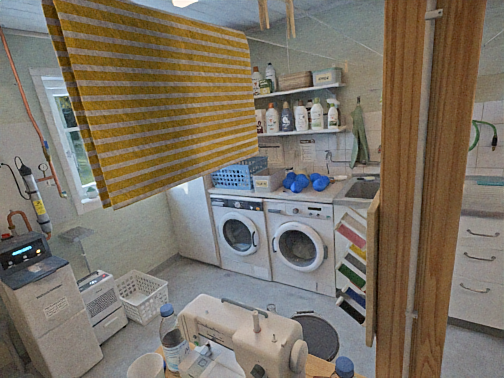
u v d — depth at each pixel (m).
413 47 0.316
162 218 2.982
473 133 1.912
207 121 0.644
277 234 2.326
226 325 0.766
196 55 0.600
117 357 1.979
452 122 0.318
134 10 0.477
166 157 0.550
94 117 0.426
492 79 1.775
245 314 0.797
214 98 0.660
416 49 0.315
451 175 0.335
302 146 2.627
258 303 2.340
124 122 0.469
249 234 3.000
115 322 2.166
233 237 2.757
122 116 0.466
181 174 0.586
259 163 2.491
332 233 2.092
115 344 2.098
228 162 0.725
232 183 2.594
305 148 2.617
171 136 0.557
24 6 1.534
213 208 2.686
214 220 2.756
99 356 1.937
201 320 0.808
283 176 2.441
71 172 2.176
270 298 2.382
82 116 0.446
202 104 0.626
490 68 1.764
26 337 1.742
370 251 0.399
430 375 0.435
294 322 0.745
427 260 0.382
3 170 1.823
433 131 0.331
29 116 1.891
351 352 1.786
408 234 0.385
